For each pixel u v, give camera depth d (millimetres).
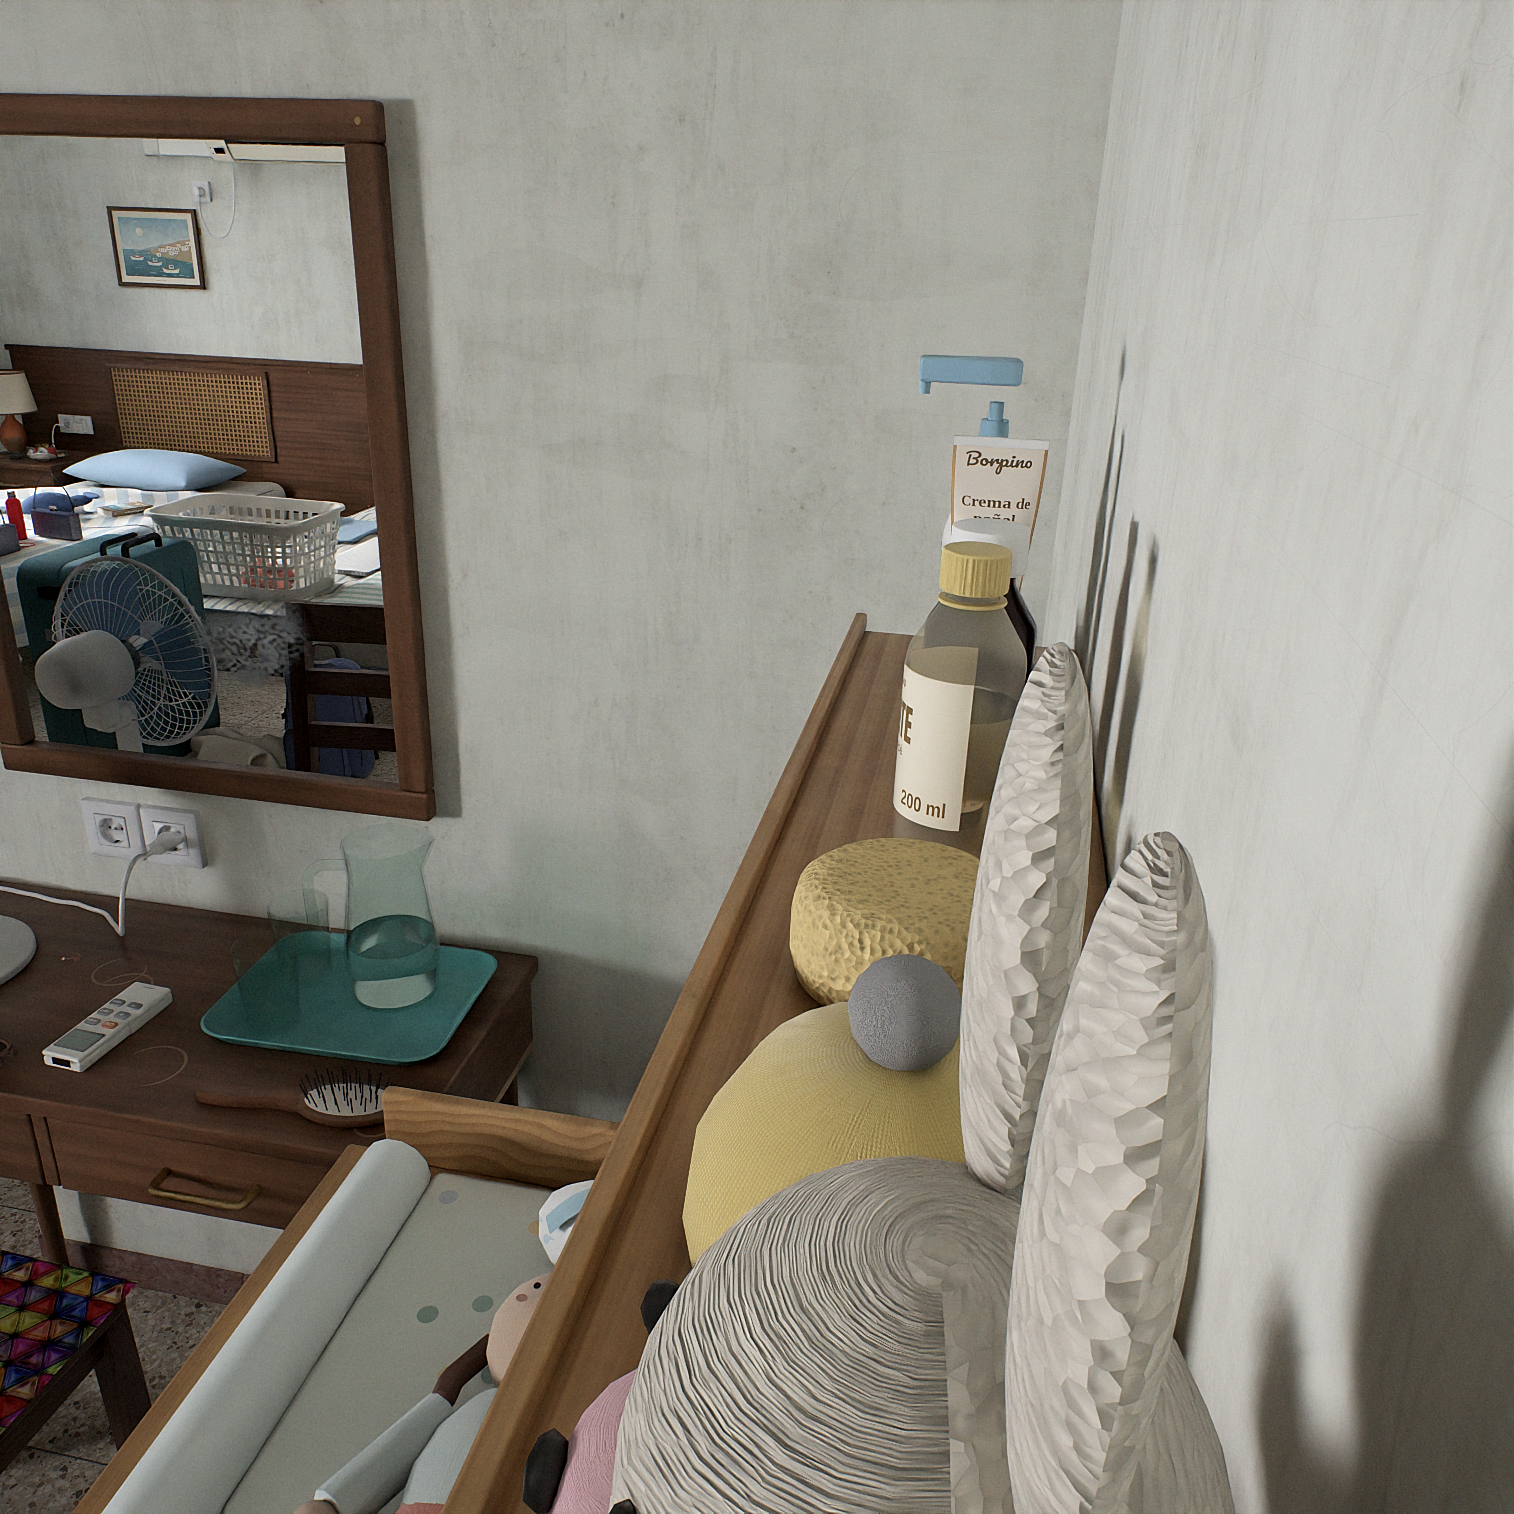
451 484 1427
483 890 1629
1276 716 264
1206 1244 276
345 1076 1350
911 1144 280
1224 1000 284
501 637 1487
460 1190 1059
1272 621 277
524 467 1402
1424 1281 156
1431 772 172
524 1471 139
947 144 1197
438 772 1575
